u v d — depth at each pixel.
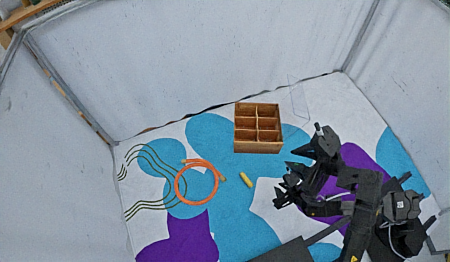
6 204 0.297
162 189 0.957
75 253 0.454
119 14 0.573
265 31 0.864
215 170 0.967
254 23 0.819
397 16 0.802
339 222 0.831
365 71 1.157
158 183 0.972
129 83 0.830
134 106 0.959
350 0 0.840
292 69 1.152
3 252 0.238
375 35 0.993
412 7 0.707
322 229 0.849
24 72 0.457
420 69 0.800
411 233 0.718
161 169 1.007
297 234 0.845
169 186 0.965
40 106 0.521
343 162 0.406
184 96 1.043
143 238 0.843
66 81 0.679
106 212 0.762
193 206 0.918
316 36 1.002
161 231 0.861
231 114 1.162
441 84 0.708
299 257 0.764
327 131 0.365
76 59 0.624
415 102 0.892
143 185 0.966
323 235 0.808
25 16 0.862
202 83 1.004
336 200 0.599
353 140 1.069
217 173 0.976
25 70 0.462
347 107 1.183
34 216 0.371
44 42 0.522
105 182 0.865
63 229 0.463
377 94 1.138
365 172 0.343
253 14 0.777
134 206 0.915
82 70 0.669
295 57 1.076
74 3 0.466
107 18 0.568
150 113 1.022
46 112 0.549
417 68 0.815
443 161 0.795
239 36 0.833
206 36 0.796
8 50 0.377
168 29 0.707
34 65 0.524
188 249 0.824
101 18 0.562
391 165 0.985
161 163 1.023
